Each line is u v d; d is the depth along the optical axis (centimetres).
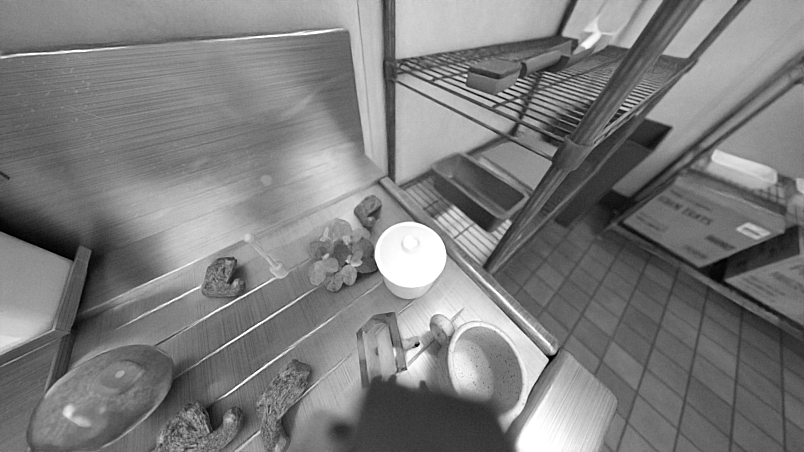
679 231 124.9
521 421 23.6
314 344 28.5
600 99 21.8
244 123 36.2
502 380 24.0
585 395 25.1
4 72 21.0
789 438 88.7
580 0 82.1
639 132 138.2
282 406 22.6
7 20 20.7
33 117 23.4
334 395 25.1
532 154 91.8
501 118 100.0
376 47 44.7
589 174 95.9
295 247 38.5
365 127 55.1
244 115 35.5
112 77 25.1
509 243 40.9
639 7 122.7
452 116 75.5
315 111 42.4
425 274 26.9
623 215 138.2
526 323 30.2
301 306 31.7
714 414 92.8
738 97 111.4
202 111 31.9
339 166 53.1
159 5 25.6
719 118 118.6
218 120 33.8
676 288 132.1
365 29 41.2
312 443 5.4
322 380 26.0
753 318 121.7
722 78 112.7
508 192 68.3
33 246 27.1
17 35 21.4
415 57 50.9
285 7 32.6
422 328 30.4
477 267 35.8
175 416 21.4
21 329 23.3
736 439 87.8
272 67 34.0
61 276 28.3
